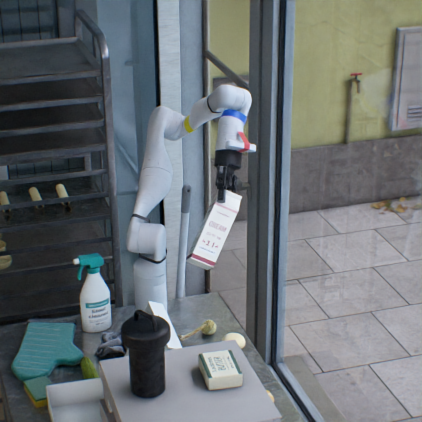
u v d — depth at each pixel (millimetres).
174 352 2347
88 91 3385
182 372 2274
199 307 3141
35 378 2748
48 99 3267
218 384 2207
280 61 3137
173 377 2256
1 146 3412
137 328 2125
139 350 2110
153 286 2984
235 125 2864
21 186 3756
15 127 3328
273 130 3247
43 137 3486
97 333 3008
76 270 3895
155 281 2978
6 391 2746
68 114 3438
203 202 4428
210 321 2989
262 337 3653
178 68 4040
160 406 2160
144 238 2913
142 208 2976
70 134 3511
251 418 2121
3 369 2840
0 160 3301
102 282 2962
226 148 2847
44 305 3659
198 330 2969
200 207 4434
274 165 3307
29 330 2981
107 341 2926
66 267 3552
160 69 4019
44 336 2951
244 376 2259
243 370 2280
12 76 3253
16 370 2797
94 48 3428
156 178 3006
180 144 4193
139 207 2972
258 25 3173
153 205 3011
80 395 2676
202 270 4584
